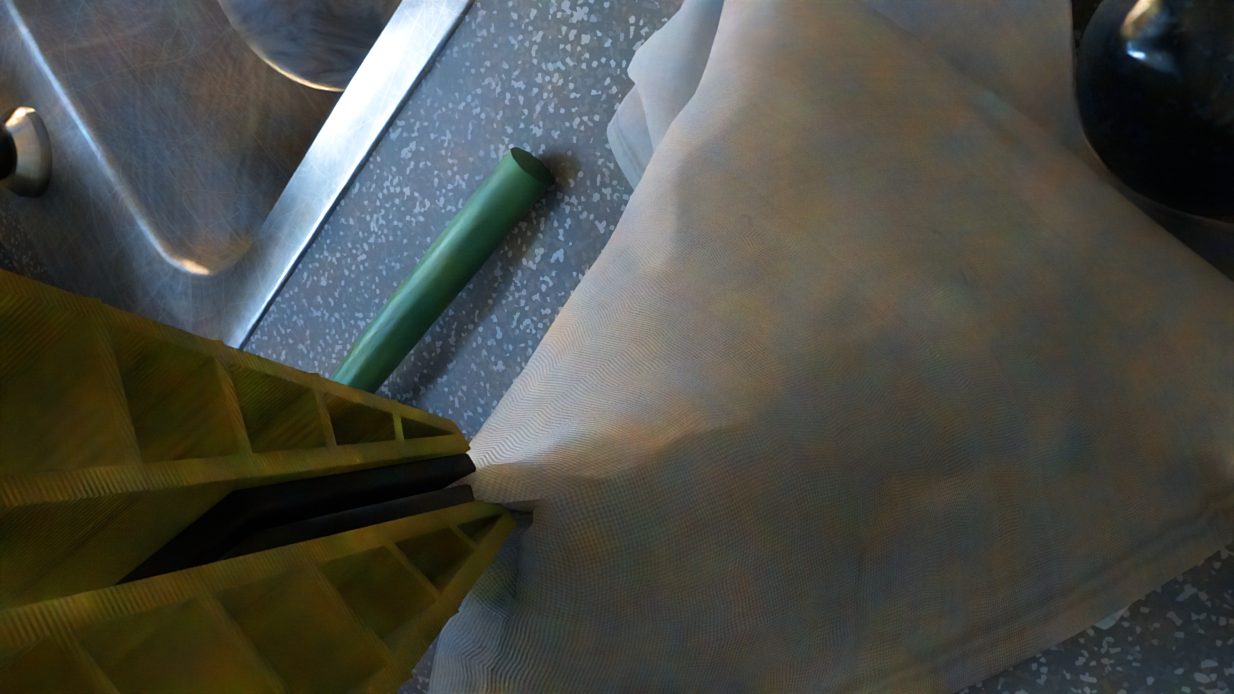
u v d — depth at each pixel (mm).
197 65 582
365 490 77
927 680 128
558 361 124
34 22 525
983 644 133
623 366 117
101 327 60
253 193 546
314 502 71
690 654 104
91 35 545
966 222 169
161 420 69
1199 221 221
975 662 132
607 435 100
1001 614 134
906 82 200
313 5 594
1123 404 163
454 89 373
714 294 130
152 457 69
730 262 137
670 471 98
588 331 128
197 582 54
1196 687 270
